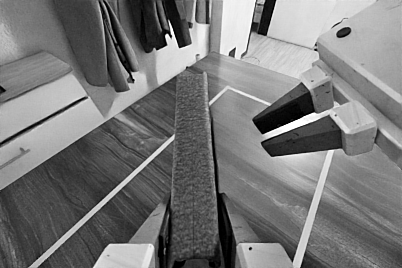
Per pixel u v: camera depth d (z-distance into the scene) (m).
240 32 1.938
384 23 0.075
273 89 0.793
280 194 0.472
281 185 0.489
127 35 1.004
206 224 0.071
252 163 0.538
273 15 2.899
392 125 0.068
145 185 0.498
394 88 0.061
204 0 1.202
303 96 0.098
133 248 0.051
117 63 0.861
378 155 0.547
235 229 0.064
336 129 0.077
